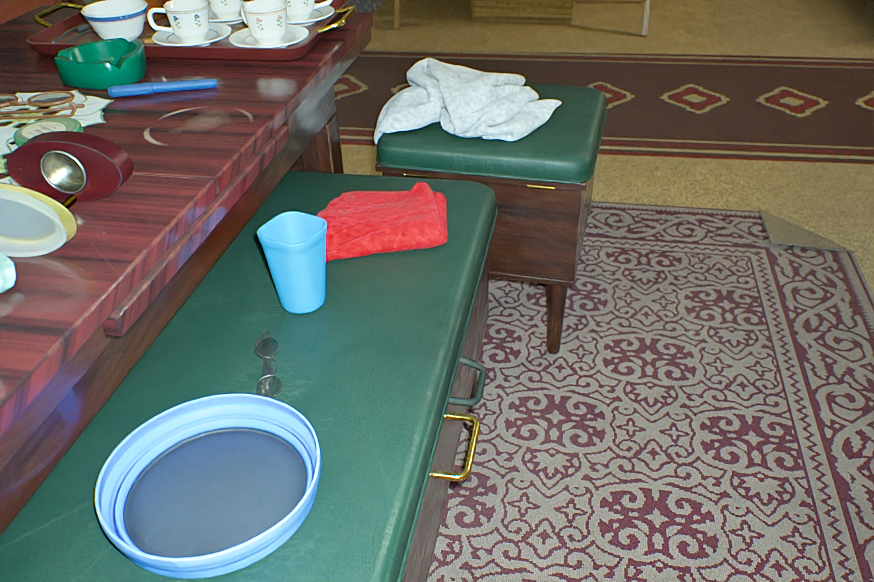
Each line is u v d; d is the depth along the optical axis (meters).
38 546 0.620
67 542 0.622
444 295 0.902
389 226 0.967
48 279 0.621
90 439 0.720
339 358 0.804
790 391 1.355
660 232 1.817
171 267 0.696
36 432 0.592
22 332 0.563
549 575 1.064
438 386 0.782
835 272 1.658
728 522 1.129
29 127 0.837
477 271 0.984
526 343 1.487
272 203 1.099
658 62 2.820
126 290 0.629
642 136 2.279
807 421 1.293
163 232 0.680
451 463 0.982
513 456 1.248
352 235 0.962
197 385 0.774
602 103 1.402
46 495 0.666
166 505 0.643
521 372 1.417
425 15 3.447
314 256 0.829
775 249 1.741
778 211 1.896
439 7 3.552
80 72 0.979
